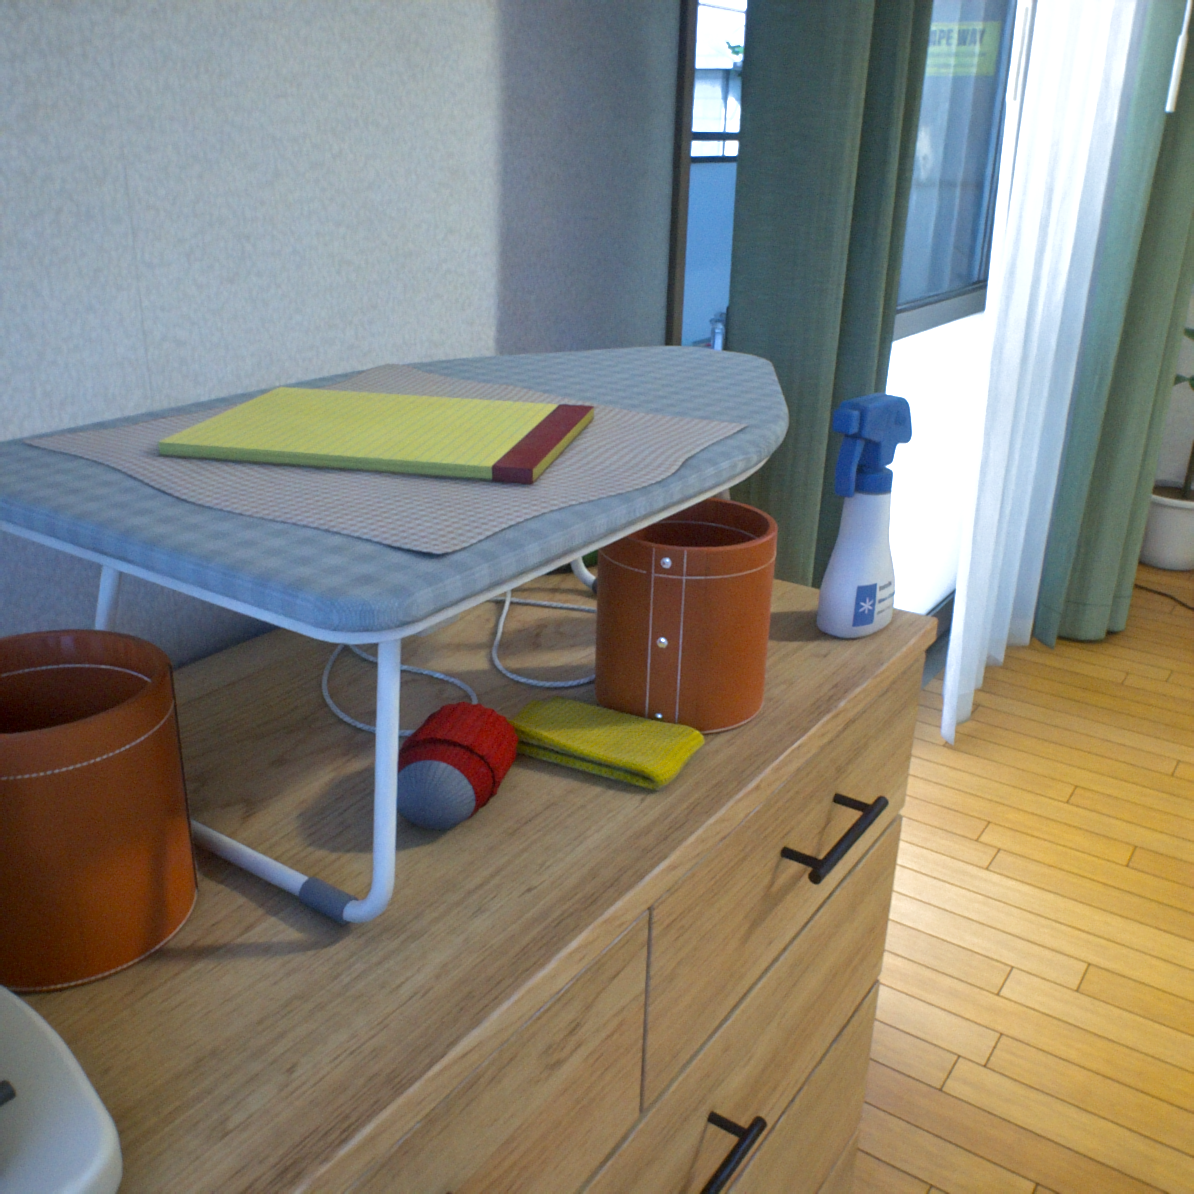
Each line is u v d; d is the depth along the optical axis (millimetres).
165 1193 449
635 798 720
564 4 1088
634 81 1205
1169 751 2421
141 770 546
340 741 778
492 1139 575
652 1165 755
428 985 560
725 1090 837
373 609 464
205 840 649
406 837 675
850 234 1151
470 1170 564
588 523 568
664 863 659
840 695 858
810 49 1026
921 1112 1514
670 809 709
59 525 554
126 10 743
